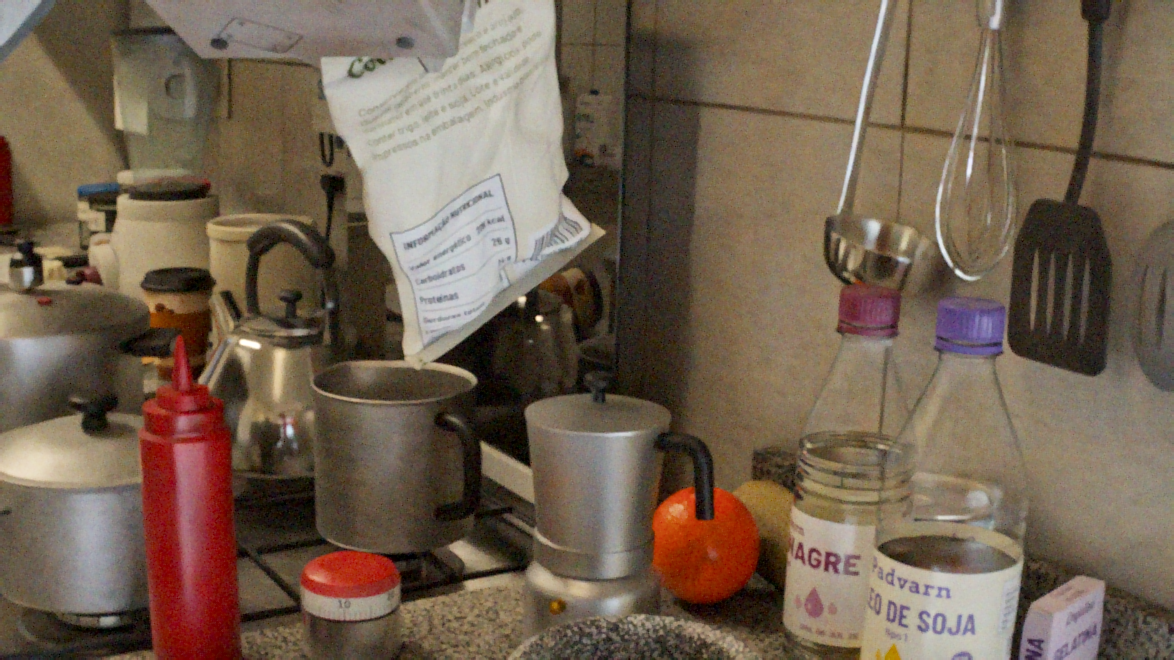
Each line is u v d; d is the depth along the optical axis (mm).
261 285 1564
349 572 861
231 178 2192
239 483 1367
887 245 975
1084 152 806
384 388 1203
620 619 732
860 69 995
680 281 1209
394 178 561
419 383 1203
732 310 1152
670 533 956
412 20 435
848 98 1009
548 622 877
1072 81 837
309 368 1279
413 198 567
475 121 566
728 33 1116
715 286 1168
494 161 585
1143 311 814
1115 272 828
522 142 593
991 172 903
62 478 949
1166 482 812
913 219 968
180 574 821
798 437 1099
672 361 1231
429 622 943
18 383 1132
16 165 2609
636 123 1239
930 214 954
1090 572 867
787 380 1103
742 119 1114
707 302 1180
